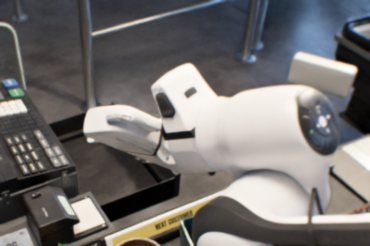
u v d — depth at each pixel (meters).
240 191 0.535
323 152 0.501
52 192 1.152
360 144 1.355
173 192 1.455
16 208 1.200
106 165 1.579
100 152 1.625
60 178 1.203
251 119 0.521
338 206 1.200
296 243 0.461
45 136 1.277
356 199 1.213
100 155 1.614
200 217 0.533
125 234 1.111
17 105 1.364
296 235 0.460
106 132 0.626
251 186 0.538
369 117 2.299
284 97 0.506
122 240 1.112
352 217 0.442
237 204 0.513
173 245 1.138
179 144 0.601
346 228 0.433
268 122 0.508
